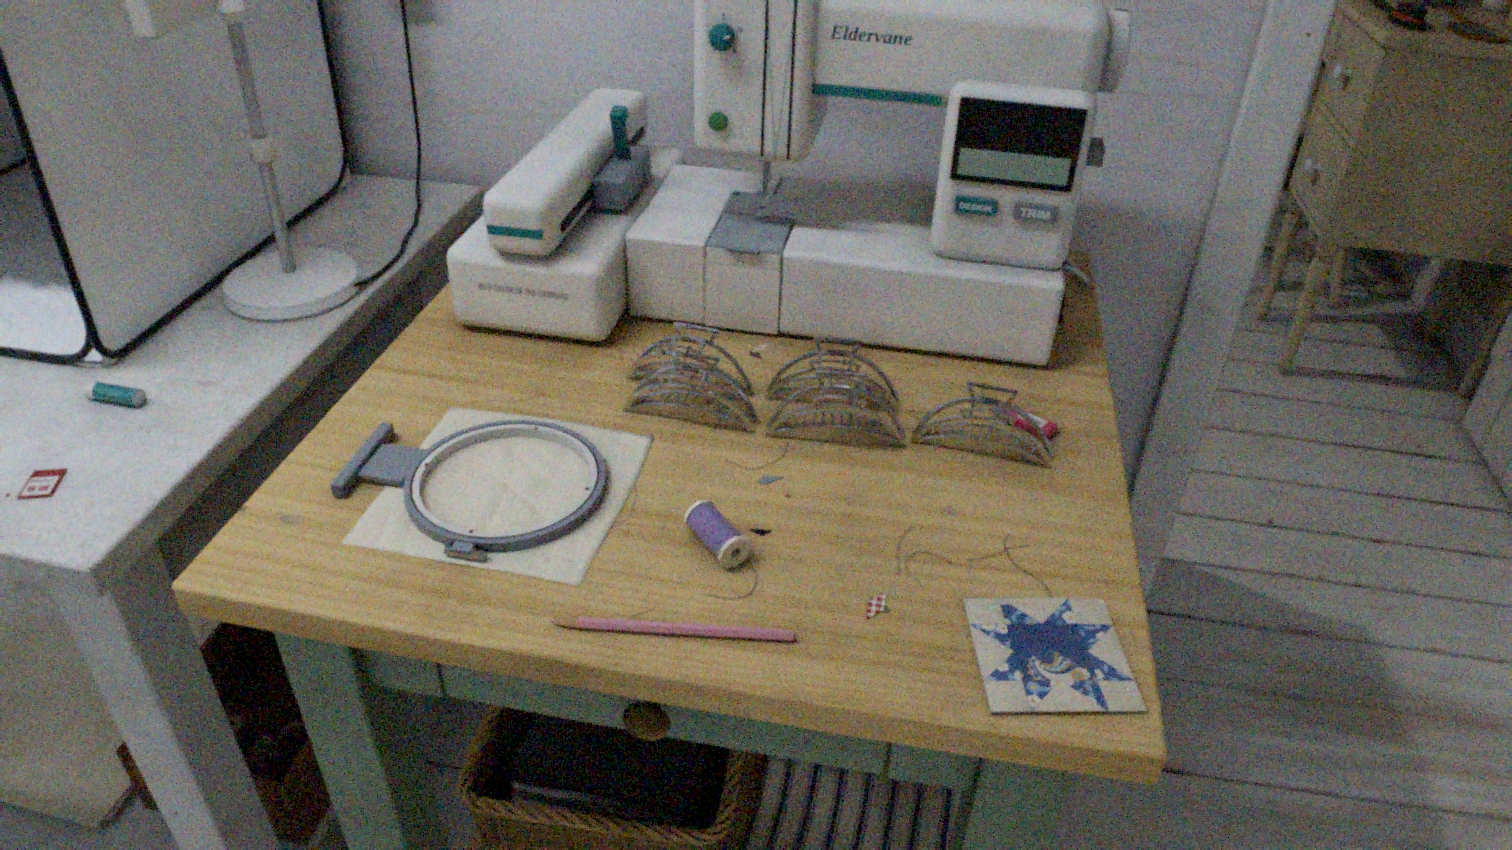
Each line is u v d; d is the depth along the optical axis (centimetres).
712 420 83.1
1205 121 103.4
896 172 112.6
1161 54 100.7
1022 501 76.0
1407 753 148.0
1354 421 219.3
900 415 84.5
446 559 68.9
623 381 87.3
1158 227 110.4
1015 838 69.6
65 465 75.6
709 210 95.7
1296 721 152.7
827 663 62.7
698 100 85.6
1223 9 97.4
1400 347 246.3
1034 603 67.0
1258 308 253.6
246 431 82.0
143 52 86.0
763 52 82.2
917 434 80.7
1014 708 59.9
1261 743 149.3
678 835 96.7
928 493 76.4
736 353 91.5
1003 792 67.2
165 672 80.9
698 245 90.1
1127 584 69.1
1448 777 144.6
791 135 85.6
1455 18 205.3
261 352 89.3
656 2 107.1
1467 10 212.5
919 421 83.9
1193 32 99.0
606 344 92.1
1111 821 138.2
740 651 63.3
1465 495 199.2
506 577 67.8
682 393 83.2
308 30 108.1
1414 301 265.7
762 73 83.2
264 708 123.2
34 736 117.7
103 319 85.3
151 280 90.5
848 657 63.2
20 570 68.4
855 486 76.8
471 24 112.0
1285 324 253.4
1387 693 157.3
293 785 105.8
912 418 84.2
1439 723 152.7
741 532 72.2
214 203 97.7
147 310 90.4
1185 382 118.0
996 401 79.6
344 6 113.4
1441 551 185.3
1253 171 103.6
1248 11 97.0
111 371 86.1
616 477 76.6
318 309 94.4
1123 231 111.4
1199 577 178.1
